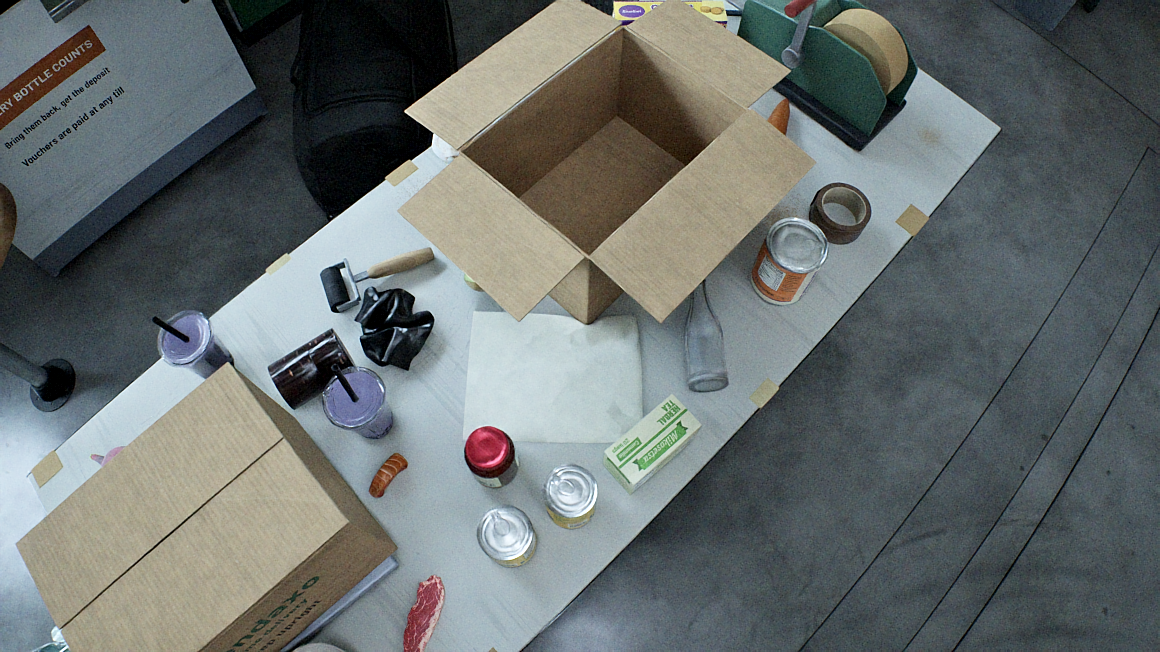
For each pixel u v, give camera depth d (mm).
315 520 758
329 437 1082
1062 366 2044
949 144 1330
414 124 1890
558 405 1105
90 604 711
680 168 1290
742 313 1174
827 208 1263
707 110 1136
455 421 1095
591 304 1096
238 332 1156
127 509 757
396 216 1252
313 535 751
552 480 950
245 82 2236
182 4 1865
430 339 1152
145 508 758
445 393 1114
